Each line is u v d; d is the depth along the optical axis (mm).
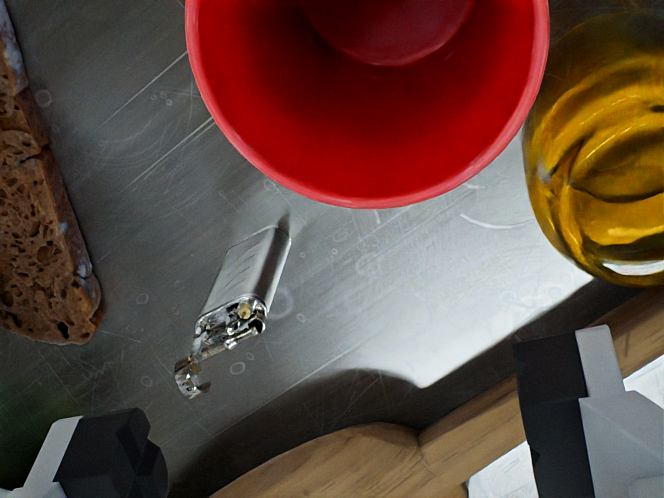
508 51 319
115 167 435
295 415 481
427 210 424
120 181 438
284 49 364
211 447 497
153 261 454
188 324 466
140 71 414
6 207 436
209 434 493
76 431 161
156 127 424
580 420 138
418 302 444
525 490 482
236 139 316
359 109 365
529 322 441
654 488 117
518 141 405
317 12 385
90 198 443
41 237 440
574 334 148
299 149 332
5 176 429
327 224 433
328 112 357
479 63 347
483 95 328
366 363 462
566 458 142
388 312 449
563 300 434
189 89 414
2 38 402
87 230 451
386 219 429
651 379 446
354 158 337
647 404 131
